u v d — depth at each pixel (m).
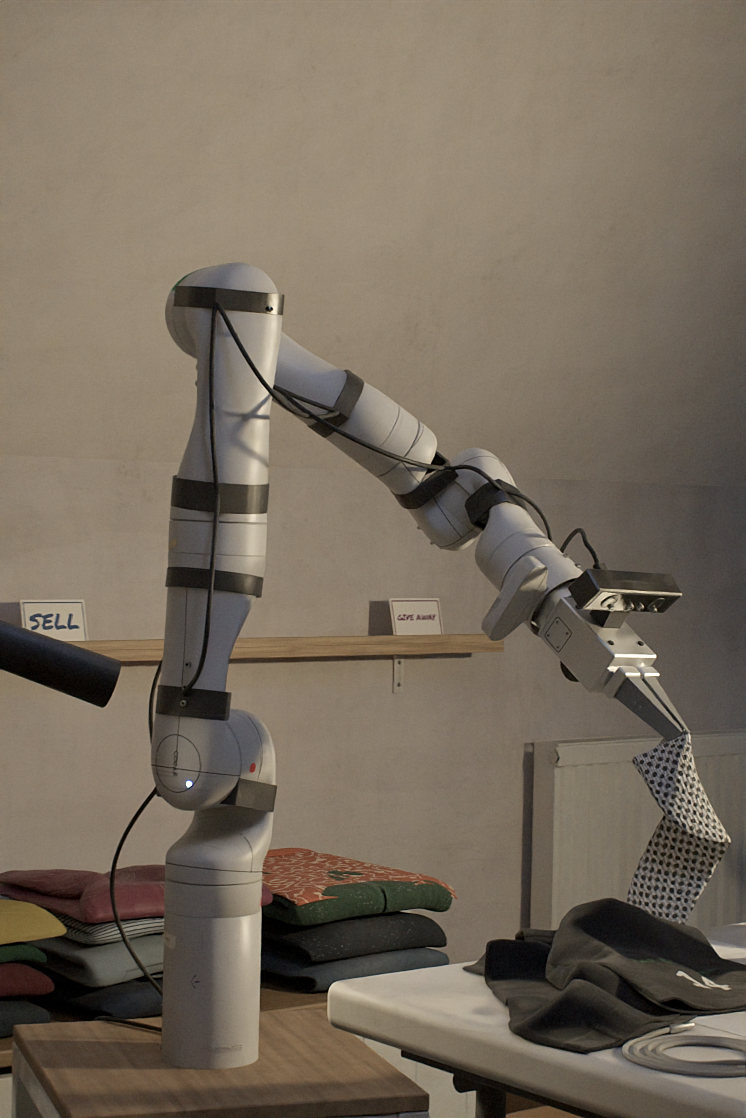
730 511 4.016
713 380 3.721
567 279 3.330
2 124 2.617
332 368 2.061
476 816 3.642
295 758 3.403
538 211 3.178
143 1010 2.743
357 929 2.963
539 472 3.700
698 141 3.218
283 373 2.048
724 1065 1.448
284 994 2.931
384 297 3.172
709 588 3.986
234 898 1.980
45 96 2.613
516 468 3.660
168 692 1.977
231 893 1.978
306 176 2.912
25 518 3.092
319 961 2.963
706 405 3.770
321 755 3.435
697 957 1.800
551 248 3.256
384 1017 1.651
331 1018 1.706
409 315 3.229
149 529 3.223
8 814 3.087
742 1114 1.363
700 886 1.906
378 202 3.013
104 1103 1.852
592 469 3.765
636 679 1.948
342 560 3.451
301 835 3.414
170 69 2.667
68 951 2.746
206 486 1.952
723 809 3.897
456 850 3.616
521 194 3.133
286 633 3.386
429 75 2.870
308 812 3.421
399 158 2.964
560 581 2.002
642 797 3.774
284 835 3.393
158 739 1.984
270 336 1.969
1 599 3.071
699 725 3.978
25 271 2.817
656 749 1.913
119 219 2.821
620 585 1.945
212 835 2.012
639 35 2.989
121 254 2.870
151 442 3.189
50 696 3.125
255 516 1.974
